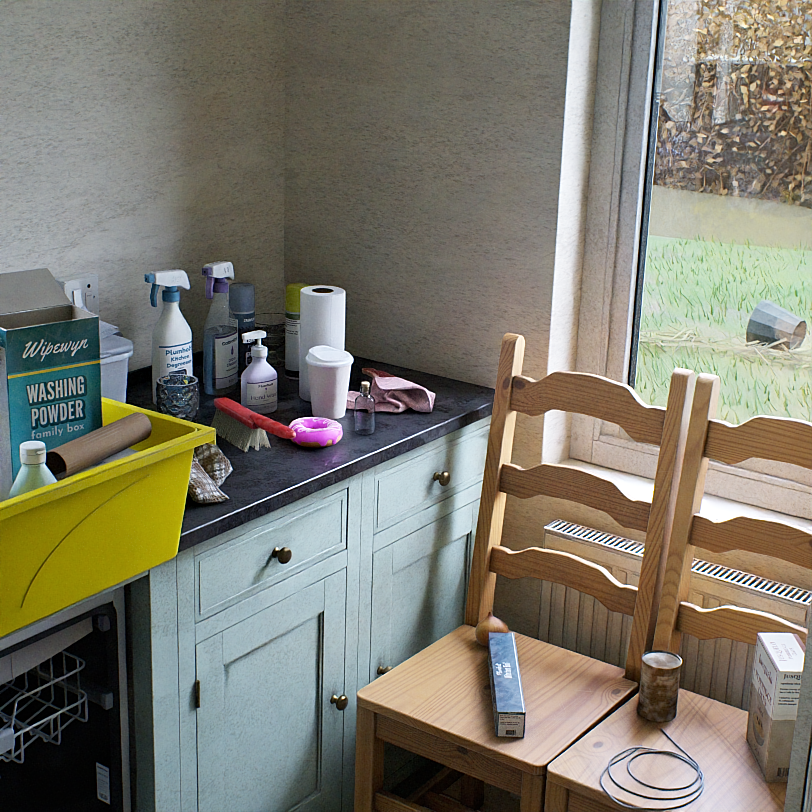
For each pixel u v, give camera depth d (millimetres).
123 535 2079
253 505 2424
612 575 2920
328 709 2774
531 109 2880
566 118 2846
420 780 3228
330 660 2745
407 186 3102
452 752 2638
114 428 2119
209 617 2426
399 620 2934
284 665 2640
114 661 2333
